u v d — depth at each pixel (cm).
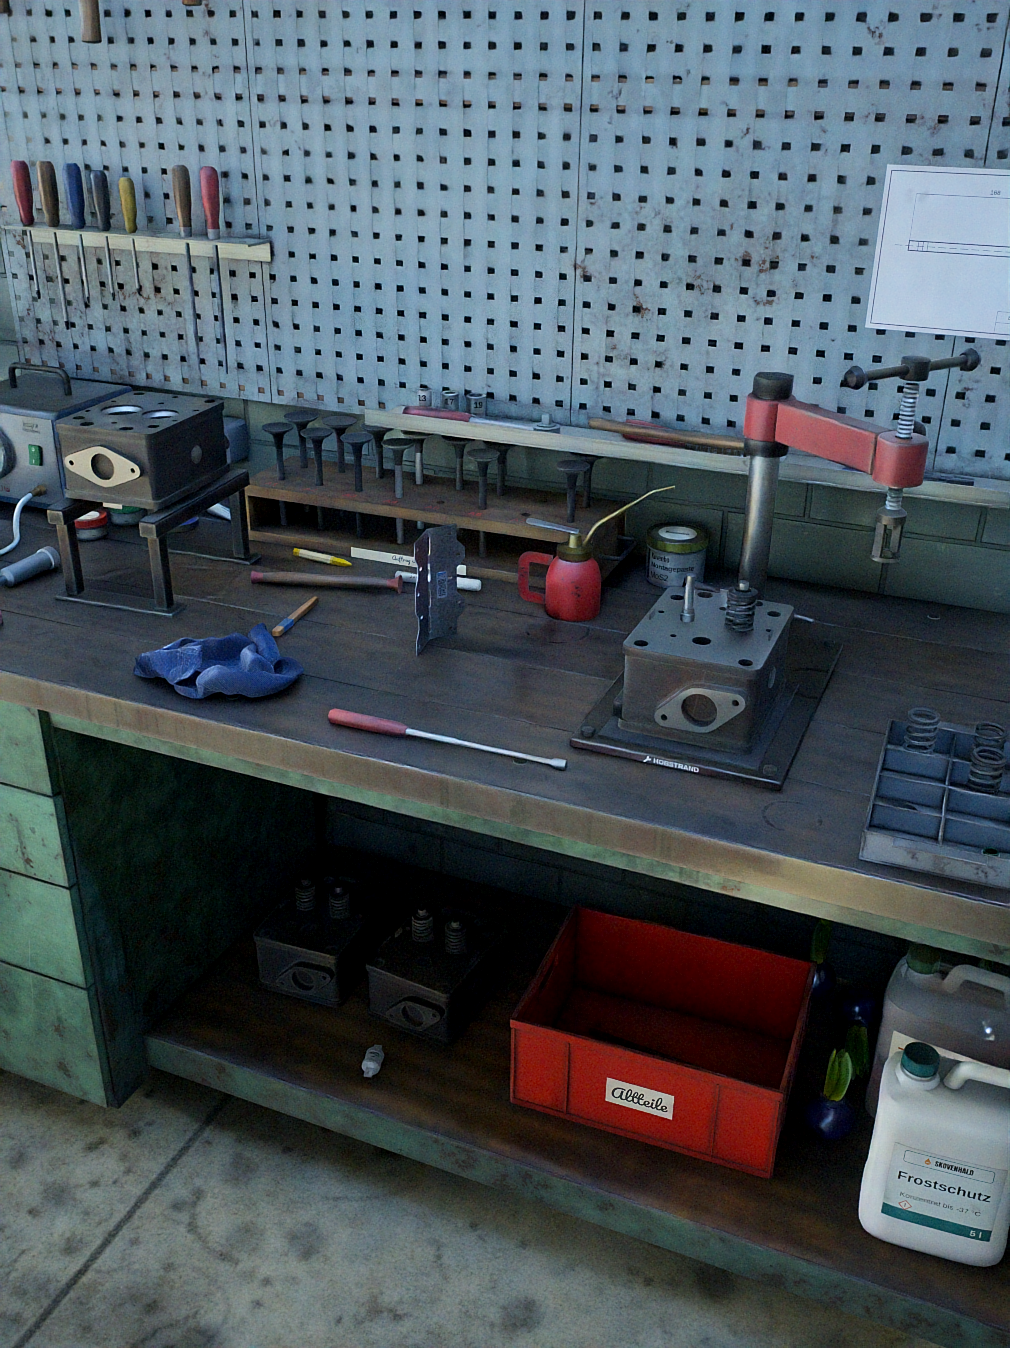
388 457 215.7
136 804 191.0
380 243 197.3
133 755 188.0
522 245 188.5
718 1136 178.9
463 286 194.8
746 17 164.2
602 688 161.3
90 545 204.6
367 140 191.3
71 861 179.6
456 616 174.8
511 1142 184.5
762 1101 173.3
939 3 155.3
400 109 187.3
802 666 165.1
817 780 141.6
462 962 204.1
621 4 169.6
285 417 207.3
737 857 130.7
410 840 249.7
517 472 207.2
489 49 181.2
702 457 178.5
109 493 177.1
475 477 210.6
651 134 174.8
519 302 192.3
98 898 186.6
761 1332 179.0
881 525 144.4
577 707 156.5
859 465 145.3
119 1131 210.5
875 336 174.2
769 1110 173.5
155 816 196.1
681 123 172.7
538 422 191.5
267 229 206.9
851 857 128.1
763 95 167.3
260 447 225.2
